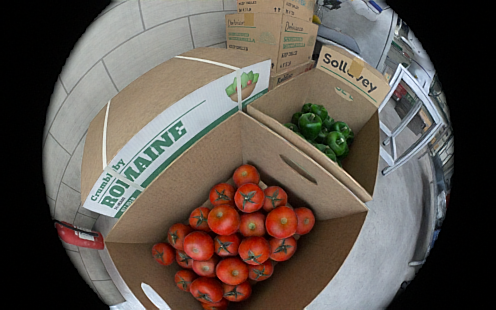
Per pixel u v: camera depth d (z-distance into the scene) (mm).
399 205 417
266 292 171
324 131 415
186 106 213
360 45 555
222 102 281
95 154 137
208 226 249
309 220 243
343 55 280
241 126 266
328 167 192
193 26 342
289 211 226
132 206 143
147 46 270
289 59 429
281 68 437
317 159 202
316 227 278
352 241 121
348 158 394
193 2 226
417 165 556
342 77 349
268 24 279
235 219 229
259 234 234
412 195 417
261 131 227
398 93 1149
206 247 196
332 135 337
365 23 313
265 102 284
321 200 227
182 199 262
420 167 537
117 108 210
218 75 229
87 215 282
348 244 124
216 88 239
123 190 178
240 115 239
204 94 227
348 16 384
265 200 273
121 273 72
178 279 164
